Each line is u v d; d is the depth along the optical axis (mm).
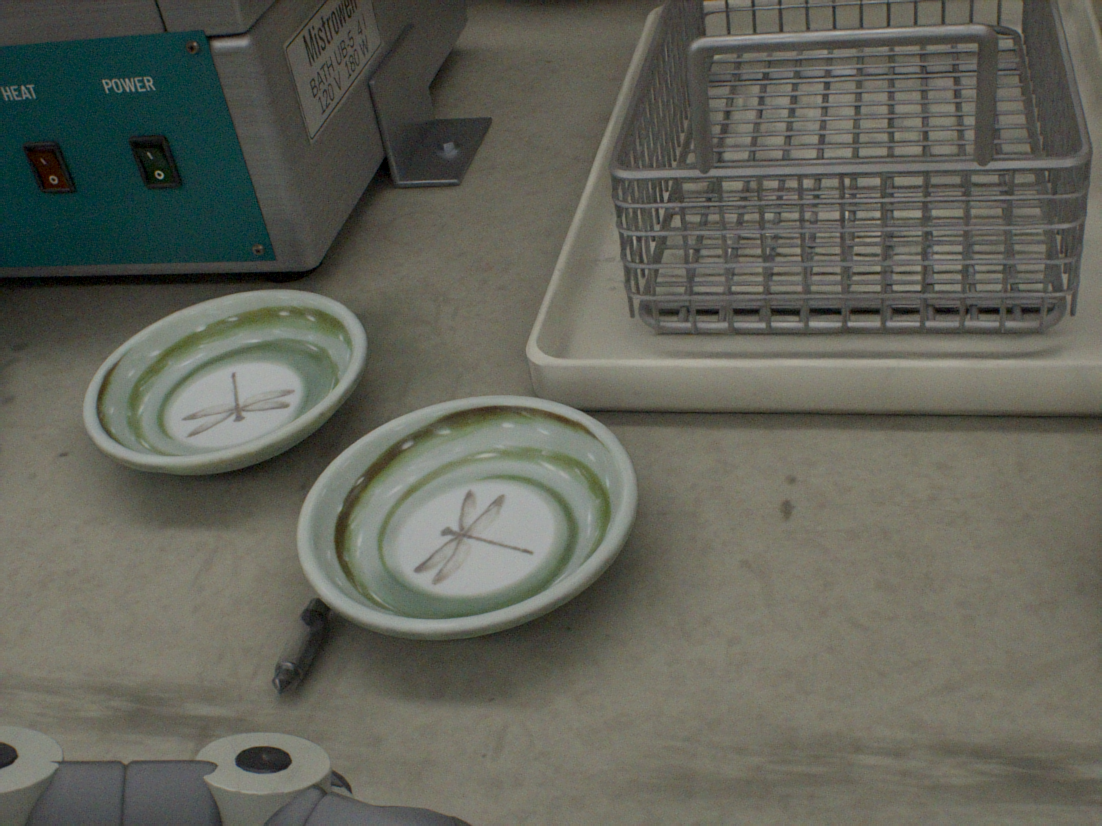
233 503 422
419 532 386
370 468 398
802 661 339
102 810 193
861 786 307
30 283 556
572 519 379
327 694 354
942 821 297
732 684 337
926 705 323
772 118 541
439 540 382
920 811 300
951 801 301
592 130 591
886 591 354
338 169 517
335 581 360
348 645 367
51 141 484
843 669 335
